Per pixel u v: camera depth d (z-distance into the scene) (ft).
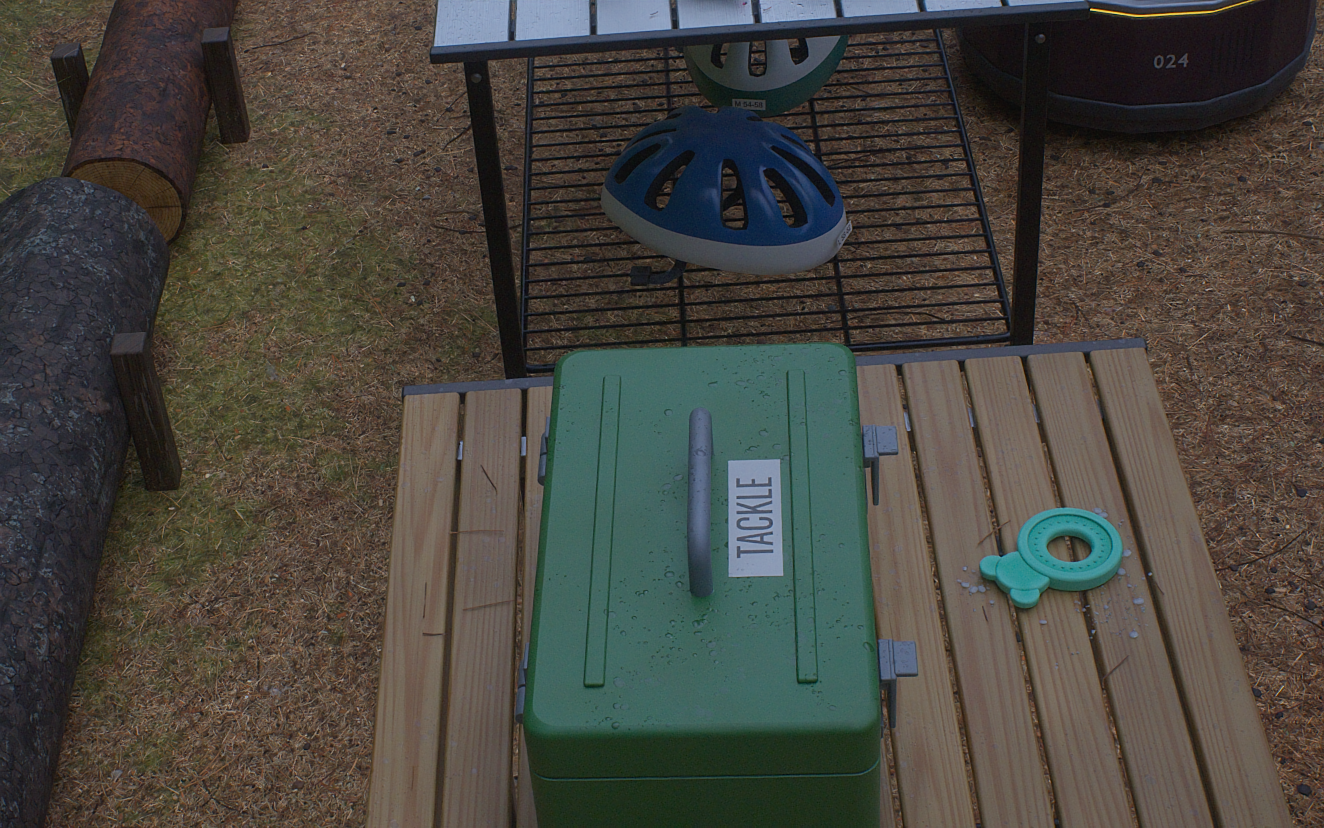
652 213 7.906
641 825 4.138
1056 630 4.652
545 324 9.434
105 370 8.496
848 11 6.559
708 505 4.233
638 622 4.186
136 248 9.133
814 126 8.688
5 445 7.894
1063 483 5.000
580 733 3.989
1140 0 9.553
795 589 4.207
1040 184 7.073
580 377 4.767
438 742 4.562
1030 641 4.634
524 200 8.456
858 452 4.514
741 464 4.506
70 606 7.613
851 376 4.700
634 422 4.637
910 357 5.388
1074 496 4.964
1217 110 9.870
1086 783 4.327
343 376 9.271
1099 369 5.298
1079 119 10.027
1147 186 9.854
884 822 4.296
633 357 4.805
